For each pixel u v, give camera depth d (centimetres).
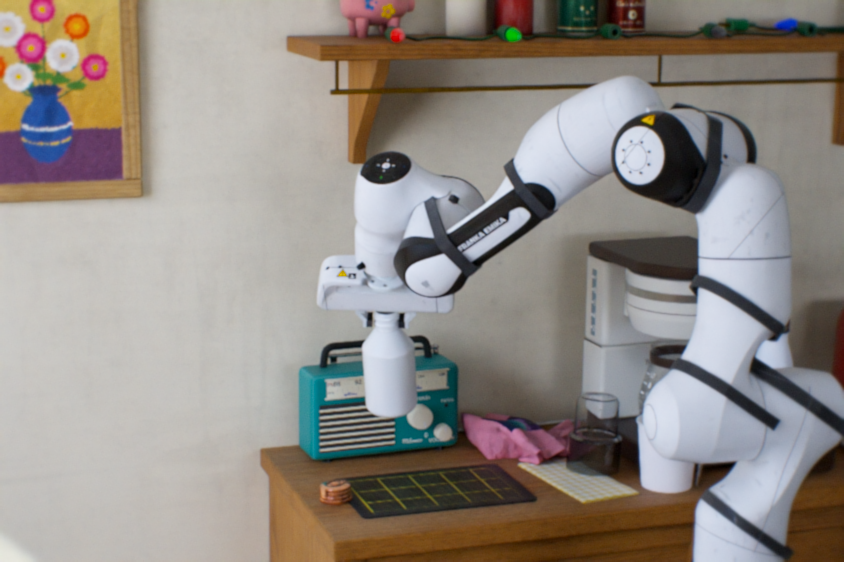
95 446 268.3
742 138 211.7
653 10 283.7
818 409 203.9
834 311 306.9
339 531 239.5
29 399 263.4
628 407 280.0
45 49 251.9
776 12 291.0
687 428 200.9
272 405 276.3
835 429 205.7
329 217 273.0
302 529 258.3
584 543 250.8
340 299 249.2
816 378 206.9
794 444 204.3
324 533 240.2
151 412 270.1
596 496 254.0
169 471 273.0
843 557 266.9
